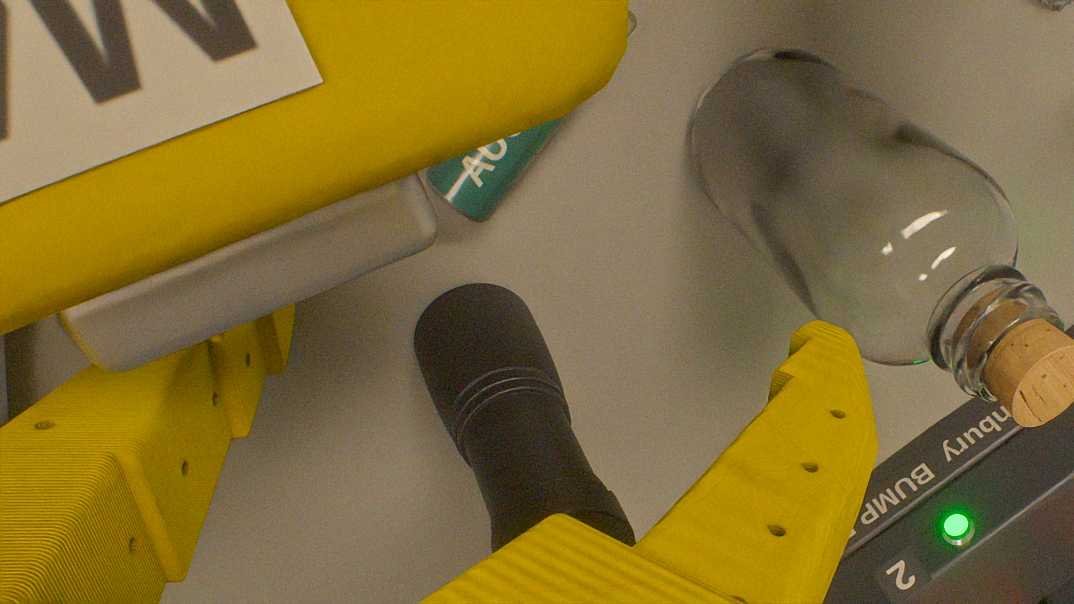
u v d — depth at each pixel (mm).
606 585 57
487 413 172
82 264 54
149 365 86
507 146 167
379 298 190
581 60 61
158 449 81
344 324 190
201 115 51
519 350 182
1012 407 138
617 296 217
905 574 277
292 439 201
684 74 190
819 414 95
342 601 237
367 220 68
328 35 52
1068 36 229
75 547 69
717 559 75
